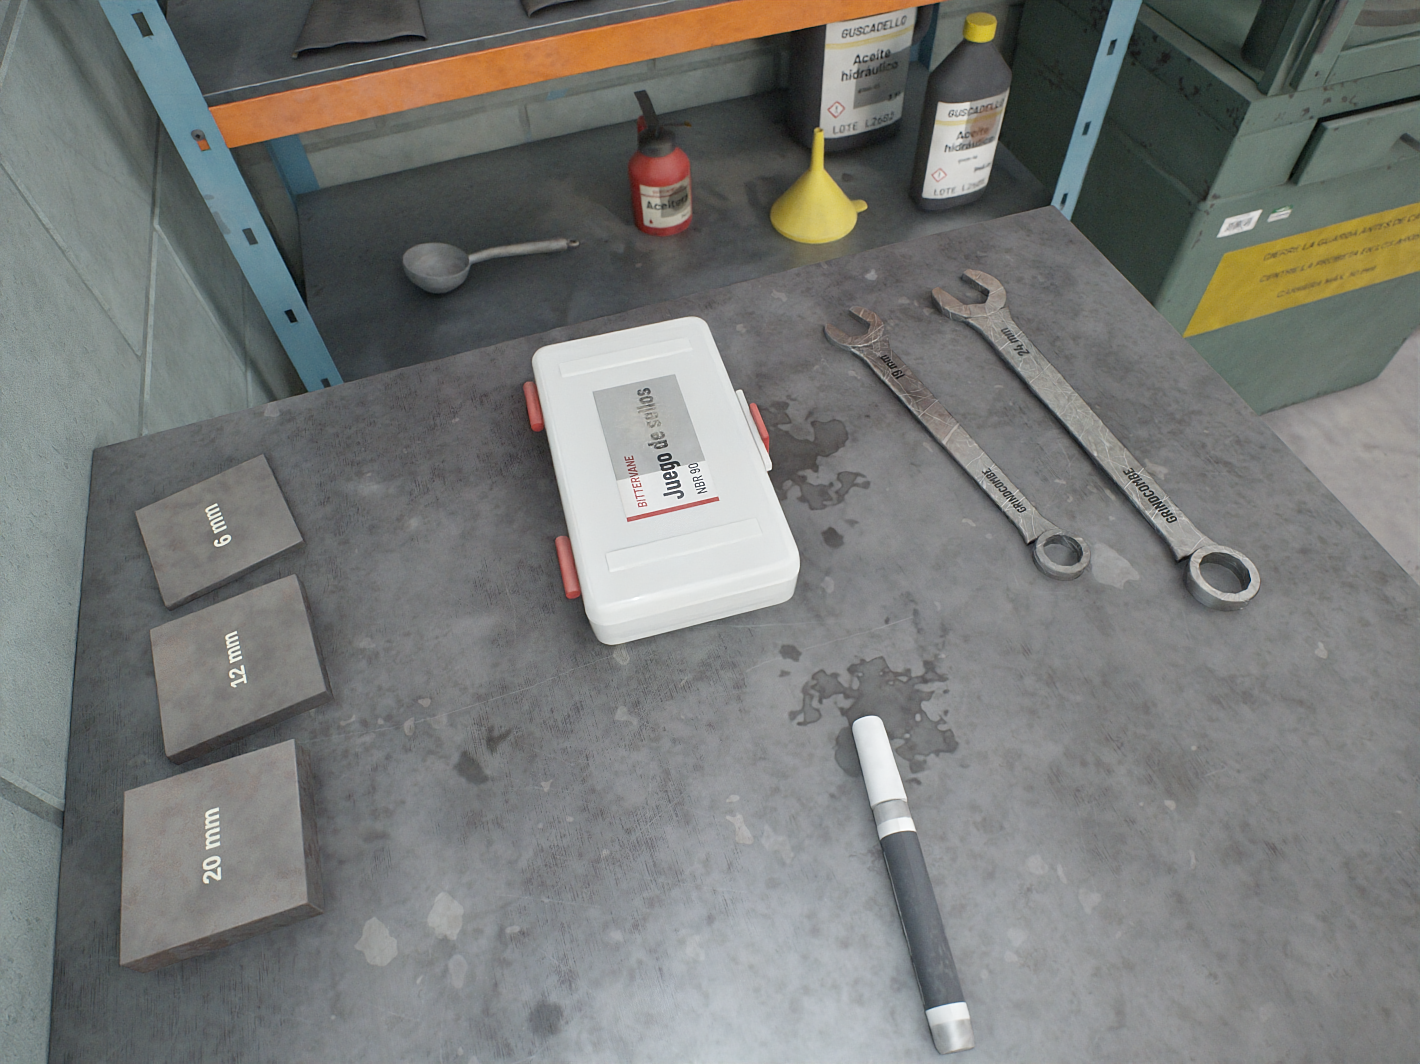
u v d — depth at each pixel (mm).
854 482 534
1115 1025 363
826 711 449
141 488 550
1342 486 1588
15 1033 357
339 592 500
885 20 1167
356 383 597
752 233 1195
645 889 401
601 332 618
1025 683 454
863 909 393
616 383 532
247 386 978
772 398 576
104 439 595
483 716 453
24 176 586
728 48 1340
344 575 507
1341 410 1695
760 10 857
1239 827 408
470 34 798
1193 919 385
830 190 1161
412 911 399
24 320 534
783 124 1350
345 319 1122
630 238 1197
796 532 514
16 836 394
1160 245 1271
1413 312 1577
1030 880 398
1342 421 1678
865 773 418
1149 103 1212
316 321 1121
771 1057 361
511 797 428
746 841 412
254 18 835
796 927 390
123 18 688
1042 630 471
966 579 491
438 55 793
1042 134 1449
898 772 429
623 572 454
